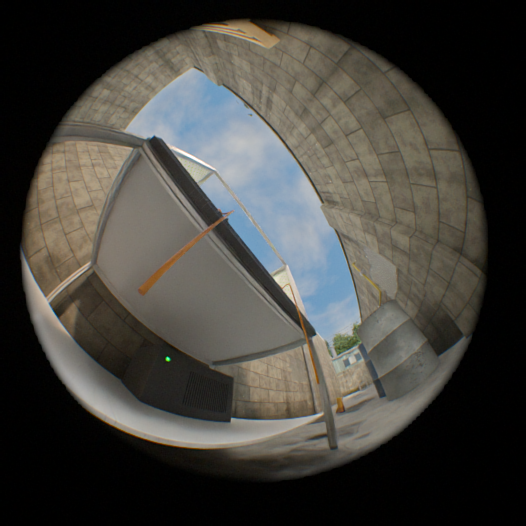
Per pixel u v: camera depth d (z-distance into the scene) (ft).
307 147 3.977
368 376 16.223
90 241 1.751
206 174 3.569
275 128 4.693
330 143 2.749
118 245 1.461
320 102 1.674
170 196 1.222
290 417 2.921
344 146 2.363
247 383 3.383
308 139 3.501
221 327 2.084
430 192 0.824
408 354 1.147
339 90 0.986
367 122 1.192
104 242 1.437
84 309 1.067
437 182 0.568
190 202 1.179
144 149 0.892
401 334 1.703
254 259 1.470
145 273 1.651
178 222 1.344
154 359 0.880
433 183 0.667
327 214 6.128
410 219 1.666
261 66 1.375
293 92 1.918
